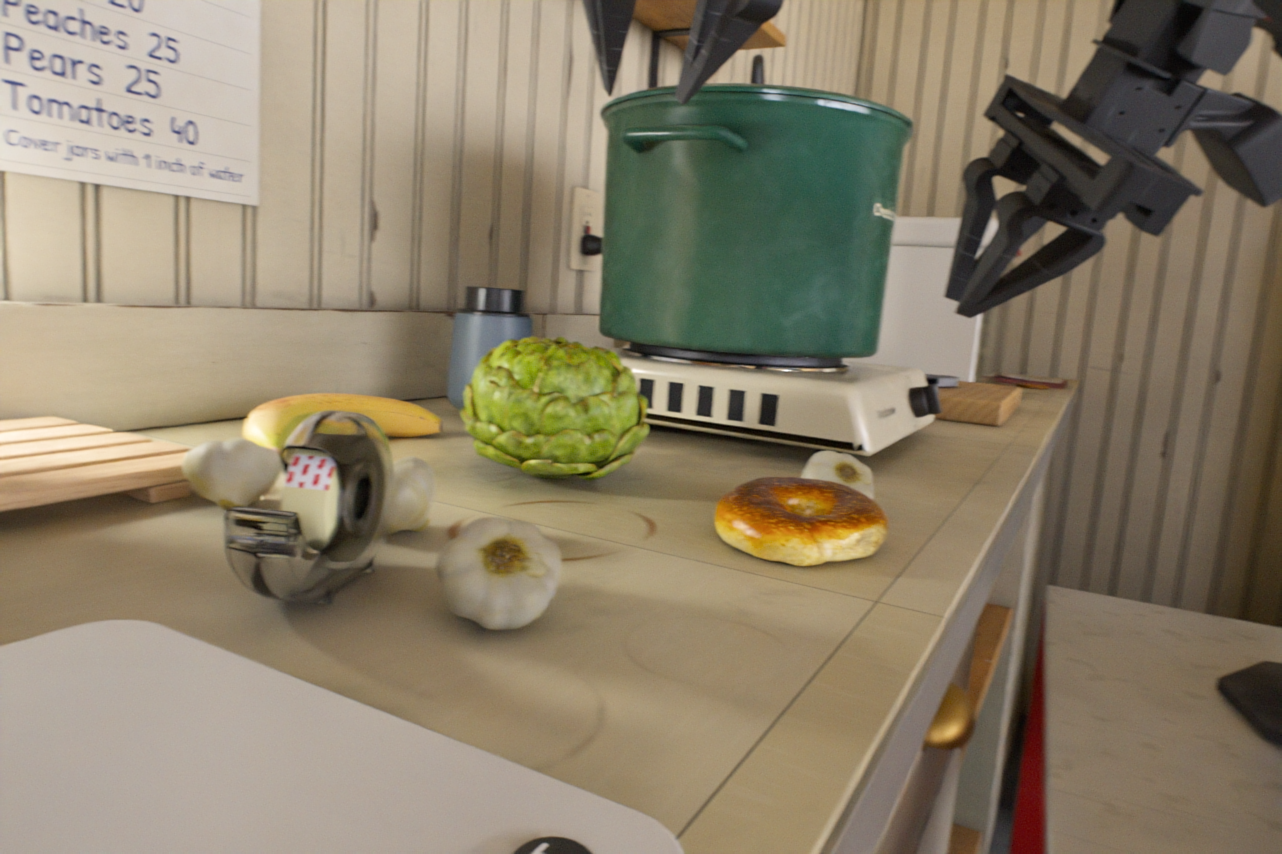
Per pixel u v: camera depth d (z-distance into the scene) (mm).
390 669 299
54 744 208
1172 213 379
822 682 313
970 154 2182
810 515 504
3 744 207
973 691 1180
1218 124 417
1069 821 506
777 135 734
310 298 830
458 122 976
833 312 777
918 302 1473
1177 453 2027
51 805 185
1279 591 1957
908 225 1470
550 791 203
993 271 448
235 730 220
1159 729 630
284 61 769
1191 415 2007
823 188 750
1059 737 607
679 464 695
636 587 400
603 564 429
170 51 676
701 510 551
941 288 1453
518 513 513
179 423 706
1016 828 964
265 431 601
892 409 787
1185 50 389
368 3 844
